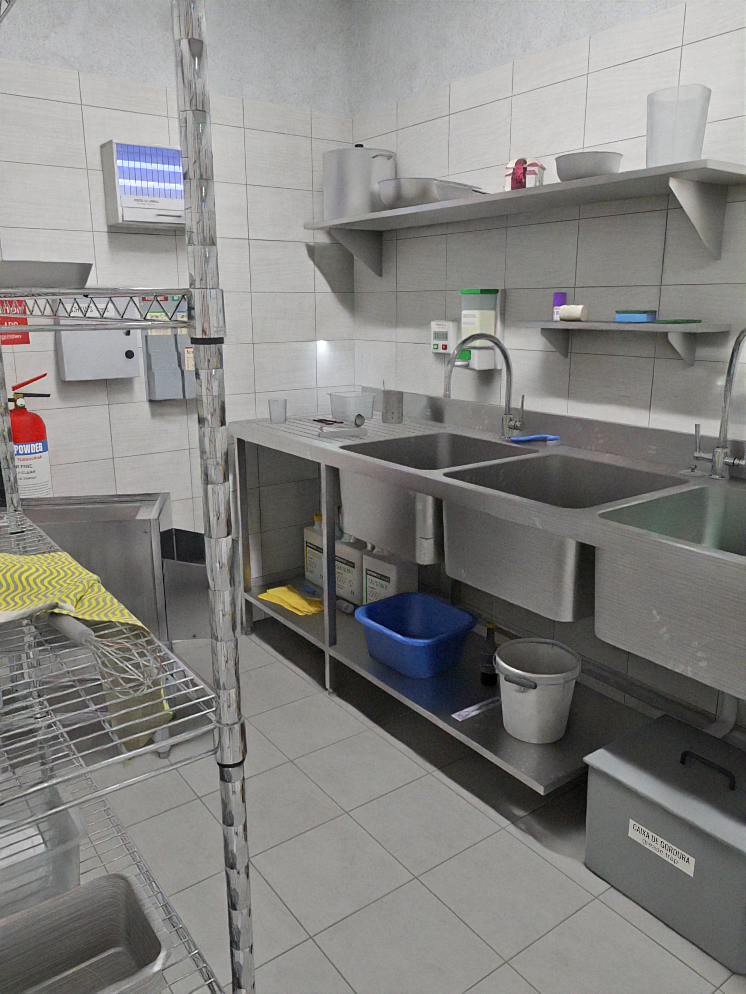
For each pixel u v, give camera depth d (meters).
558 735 2.047
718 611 1.439
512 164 2.164
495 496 1.824
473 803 2.099
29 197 2.467
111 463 2.799
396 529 2.246
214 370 0.637
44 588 1.062
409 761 2.292
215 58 2.732
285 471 3.253
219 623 0.692
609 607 1.651
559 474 2.322
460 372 2.811
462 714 2.180
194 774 2.234
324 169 2.833
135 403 2.808
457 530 2.019
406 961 1.596
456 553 2.041
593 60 2.169
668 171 1.723
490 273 2.615
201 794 2.142
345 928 1.681
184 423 2.938
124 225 2.610
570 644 2.572
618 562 1.608
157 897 1.071
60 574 1.107
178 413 2.915
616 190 1.982
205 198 0.604
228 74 2.771
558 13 2.240
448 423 2.887
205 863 1.878
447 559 2.080
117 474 2.821
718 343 1.995
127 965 0.927
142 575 2.131
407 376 3.067
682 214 2.023
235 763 0.728
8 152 2.406
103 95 2.537
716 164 1.669
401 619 2.686
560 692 1.989
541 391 2.509
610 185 1.896
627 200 2.148
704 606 1.462
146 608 2.156
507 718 2.074
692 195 1.833
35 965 0.893
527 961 1.595
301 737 2.422
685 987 1.533
